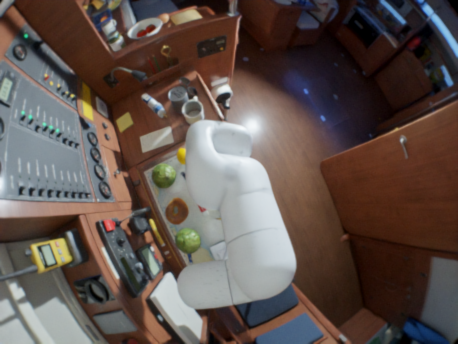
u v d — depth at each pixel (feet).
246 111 5.289
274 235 0.569
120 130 2.282
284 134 5.245
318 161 5.186
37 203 0.598
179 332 1.150
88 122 1.526
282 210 4.944
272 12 3.595
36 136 0.684
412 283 2.016
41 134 0.742
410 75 3.687
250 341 2.471
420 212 1.794
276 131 5.245
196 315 1.635
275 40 5.030
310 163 5.164
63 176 0.925
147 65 2.061
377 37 3.839
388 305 2.940
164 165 1.984
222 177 0.705
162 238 2.153
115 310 0.950
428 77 2.773
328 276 4.708
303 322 2.410
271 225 0.595
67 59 1.112
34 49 0.523
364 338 2.933
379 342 2.445
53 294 0.699
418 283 1.782
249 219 0.611
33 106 0.649
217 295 0.681
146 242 1.868
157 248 2.067
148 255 1.646
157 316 1.145
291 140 5.230
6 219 0.328
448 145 0.925
